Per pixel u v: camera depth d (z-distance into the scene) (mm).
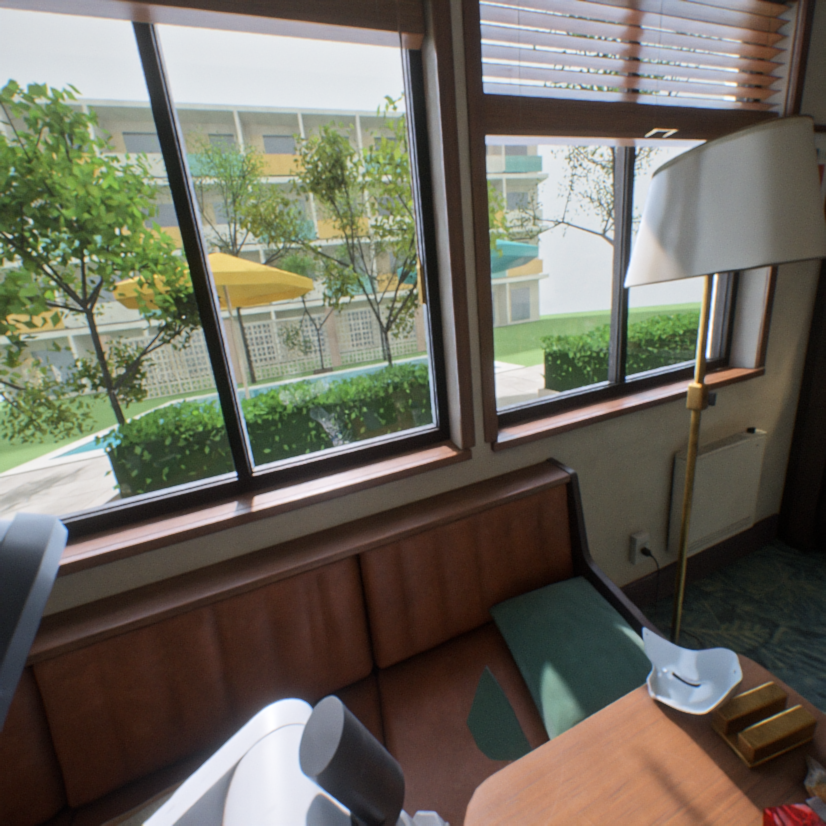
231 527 858
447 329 1034
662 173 789
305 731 199
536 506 1027
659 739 472
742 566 1657
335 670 868
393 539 897
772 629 1348
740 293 1492
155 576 848
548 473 1090
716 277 1574
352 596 870
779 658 1244
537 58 974
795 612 1401
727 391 1453
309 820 178
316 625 847
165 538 813
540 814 419
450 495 1044
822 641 1279
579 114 1014
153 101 759
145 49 740
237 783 195
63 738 697
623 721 497
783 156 636
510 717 784
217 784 199
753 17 1171
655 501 1432
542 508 1042
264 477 985
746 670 539
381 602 892
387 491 1014
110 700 721
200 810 196
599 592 1011
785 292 1457
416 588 918
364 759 200
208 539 873
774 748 431
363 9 789
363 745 202
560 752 474
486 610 1005
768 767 431
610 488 1327
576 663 754
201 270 847
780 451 1675
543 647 807
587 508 1306
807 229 638
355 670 881
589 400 1337
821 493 1608
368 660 904
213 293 878
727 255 677
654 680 533
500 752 726
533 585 1031
